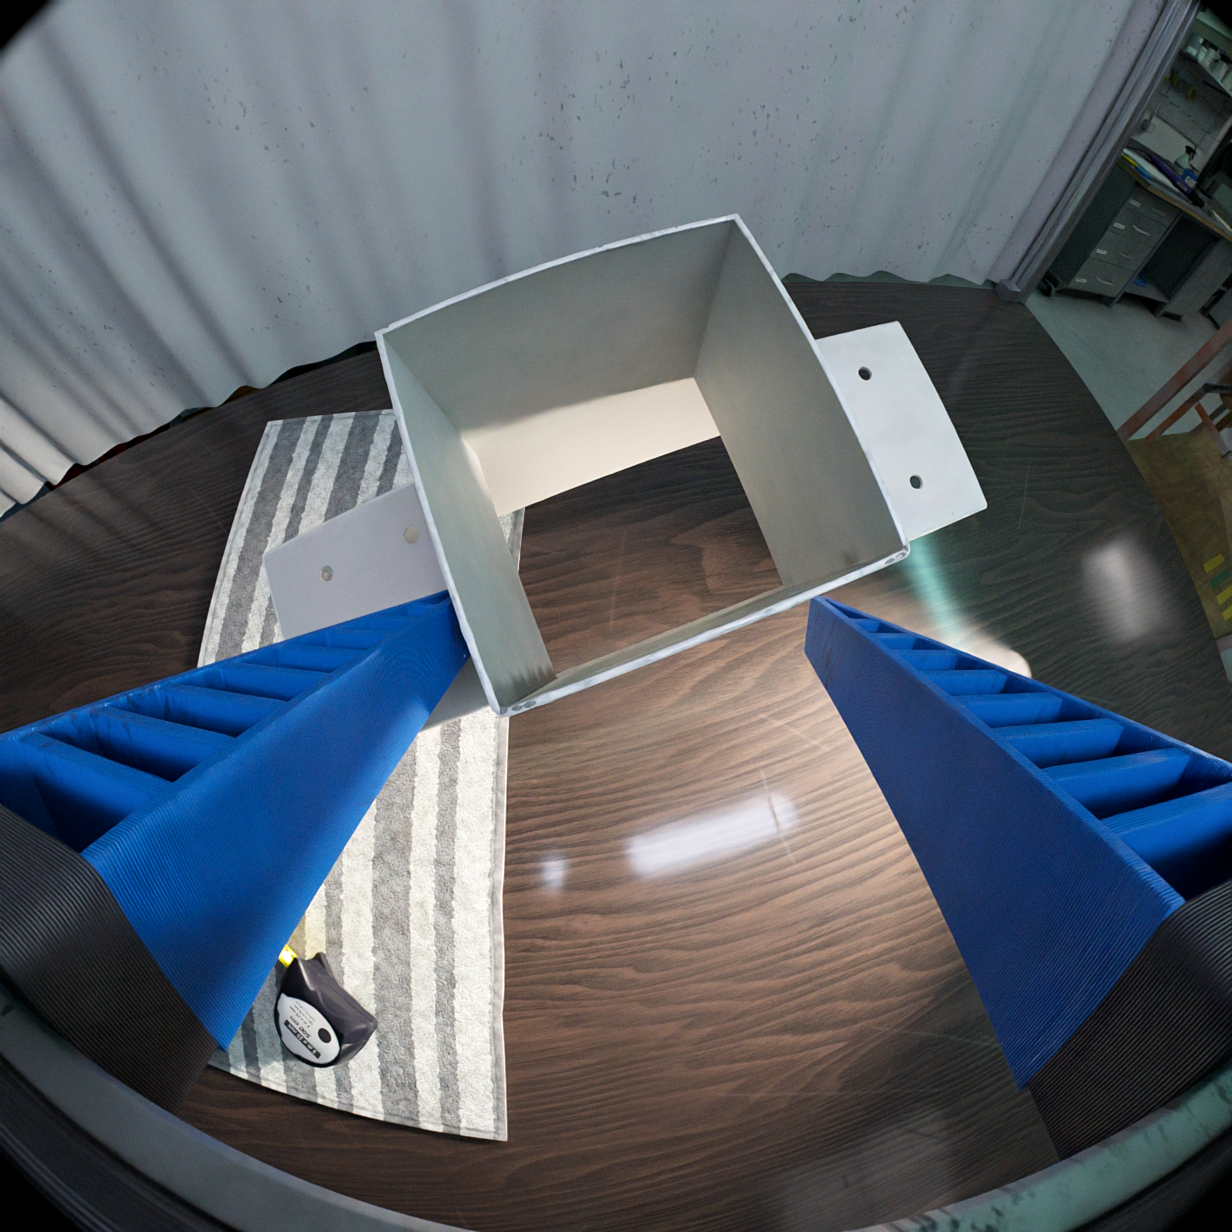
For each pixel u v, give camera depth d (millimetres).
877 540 118
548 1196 260
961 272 642
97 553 441
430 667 100
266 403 513
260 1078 274
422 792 378
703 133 404
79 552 441
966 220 536
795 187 467
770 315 122
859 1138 280
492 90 316
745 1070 311
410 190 386
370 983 321
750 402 161
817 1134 284
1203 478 968
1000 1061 297
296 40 213
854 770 398
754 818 384
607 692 416
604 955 345
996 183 480
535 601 440
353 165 341
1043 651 438
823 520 144
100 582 429
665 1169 274
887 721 80
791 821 384
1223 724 409
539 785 389
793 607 445
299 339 496
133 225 283
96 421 447
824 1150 277
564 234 491
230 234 349
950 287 636
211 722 57
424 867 358
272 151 297
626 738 404
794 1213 250
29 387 344
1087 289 1940
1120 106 292
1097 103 317
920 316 599
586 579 448
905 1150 270
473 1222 242
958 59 307
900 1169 262
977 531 482
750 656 429
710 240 120
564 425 209
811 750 404
